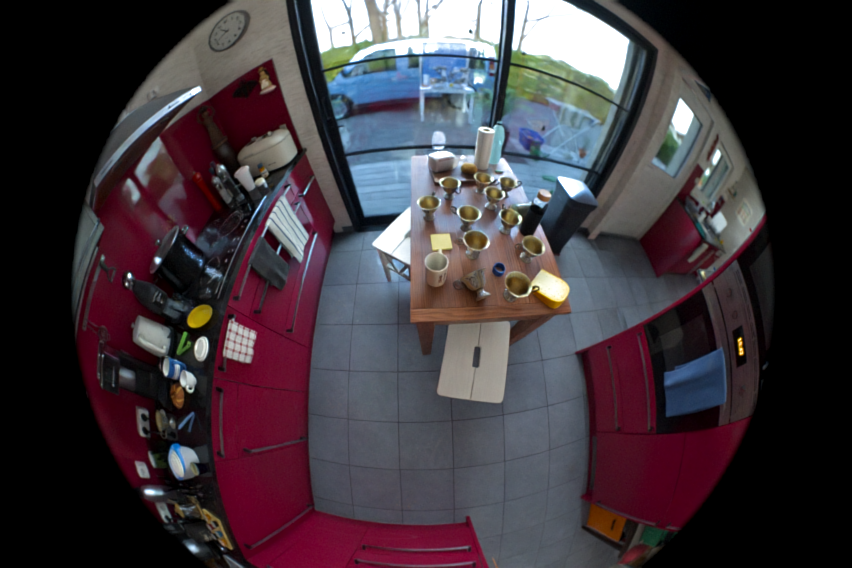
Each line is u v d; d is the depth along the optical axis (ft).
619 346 2.848
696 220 2.726
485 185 2.958
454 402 4.030
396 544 1.822
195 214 2.350
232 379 1.888
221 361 1.762
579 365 4.178
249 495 1.288
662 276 5.231
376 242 4.044
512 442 3.544
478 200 3.077
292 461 2.595
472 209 2.633
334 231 6.091
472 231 2.425
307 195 4.025
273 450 2.242
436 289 2.399
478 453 3.494
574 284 5.173
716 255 2.983
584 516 2.146
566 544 1.725
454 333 3.208
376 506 2.924
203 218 2.591
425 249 2.654
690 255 3.526
